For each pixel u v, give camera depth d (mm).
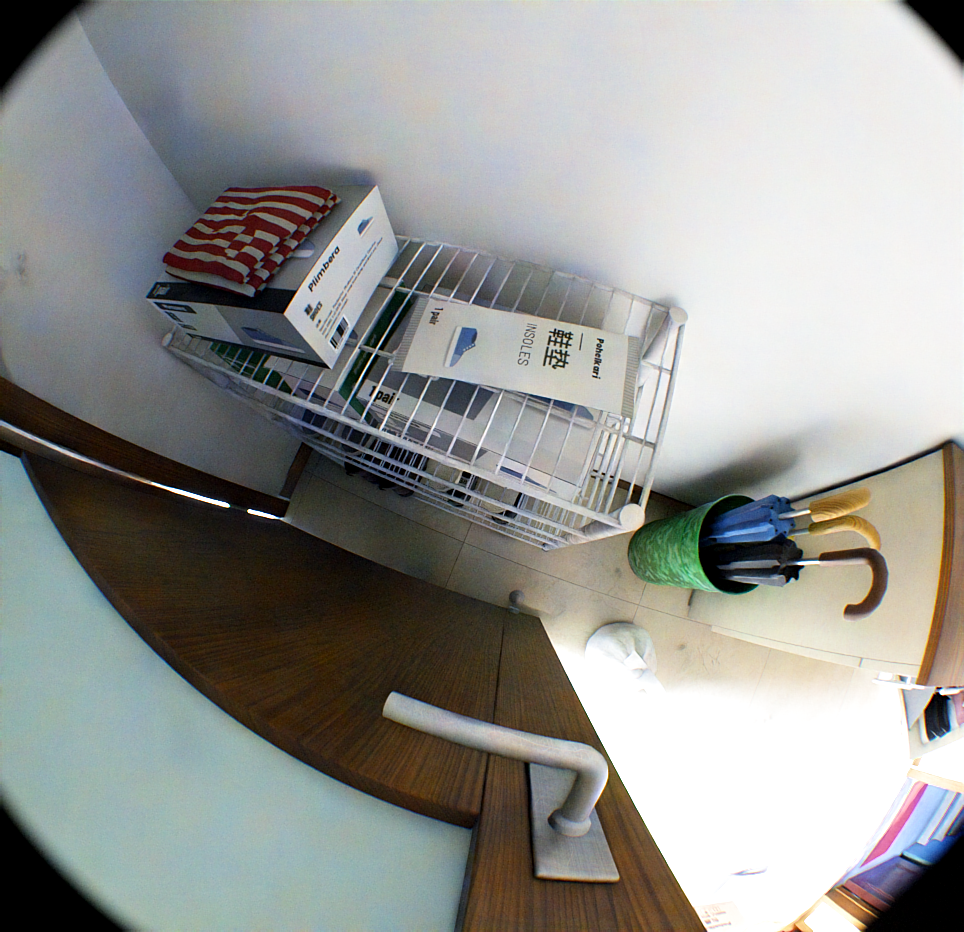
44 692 55
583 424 416
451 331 382
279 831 88
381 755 177
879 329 249
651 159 246
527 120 253
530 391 362
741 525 564
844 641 382
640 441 353
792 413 468
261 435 994
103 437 468
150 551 306
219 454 843
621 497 1179
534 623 932
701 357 470
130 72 140
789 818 676
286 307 288
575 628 1065
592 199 317
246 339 373
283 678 223
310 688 228
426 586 1018
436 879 90
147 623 179
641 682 784
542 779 186
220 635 235
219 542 516
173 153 342
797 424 484
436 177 353
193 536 464
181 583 284
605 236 356
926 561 266
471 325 382
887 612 313
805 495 677
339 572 745
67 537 198
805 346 345
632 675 805
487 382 367
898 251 164
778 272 283
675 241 320
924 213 112
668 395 363
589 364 363
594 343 371
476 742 151
